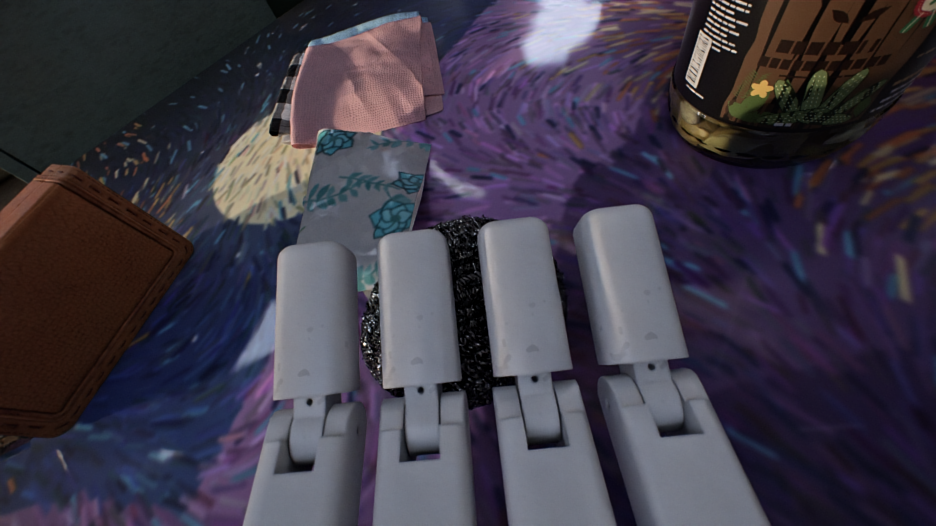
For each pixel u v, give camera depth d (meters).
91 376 0.215
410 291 0.065
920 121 0.180
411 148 0.255
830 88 0.142
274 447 0.058
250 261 0.245
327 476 0.055
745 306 0.156
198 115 0.375
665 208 0.190
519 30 0.311
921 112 0.183
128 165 0.356
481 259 0.068
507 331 0.062
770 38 0.138
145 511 0.174
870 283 0.149
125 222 0.221
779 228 0.170
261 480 0.056
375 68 0.302
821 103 0.147
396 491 0.053
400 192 0.216
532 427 0.059
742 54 0.148
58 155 0.494
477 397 0.121
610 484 0.136
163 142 0.363
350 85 0.300
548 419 0.059
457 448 0.056
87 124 0.500
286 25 0.443
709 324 0.156
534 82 0.270
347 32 0.356
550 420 0.059
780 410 0.135
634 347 0.060
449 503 0.051
